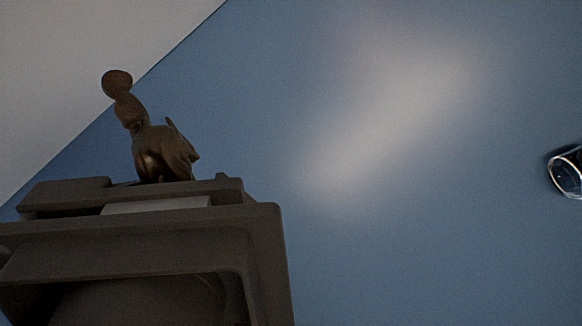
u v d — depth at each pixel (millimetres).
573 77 477
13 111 312
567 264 505
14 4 214
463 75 474
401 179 488
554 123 483
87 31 294
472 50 471
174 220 134
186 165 192
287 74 471
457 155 486
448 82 475
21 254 132
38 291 146
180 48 465
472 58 472
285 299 156
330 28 465
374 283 503
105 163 479
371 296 505
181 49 465
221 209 137
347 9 463
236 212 135
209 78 470
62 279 122
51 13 245
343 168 485
